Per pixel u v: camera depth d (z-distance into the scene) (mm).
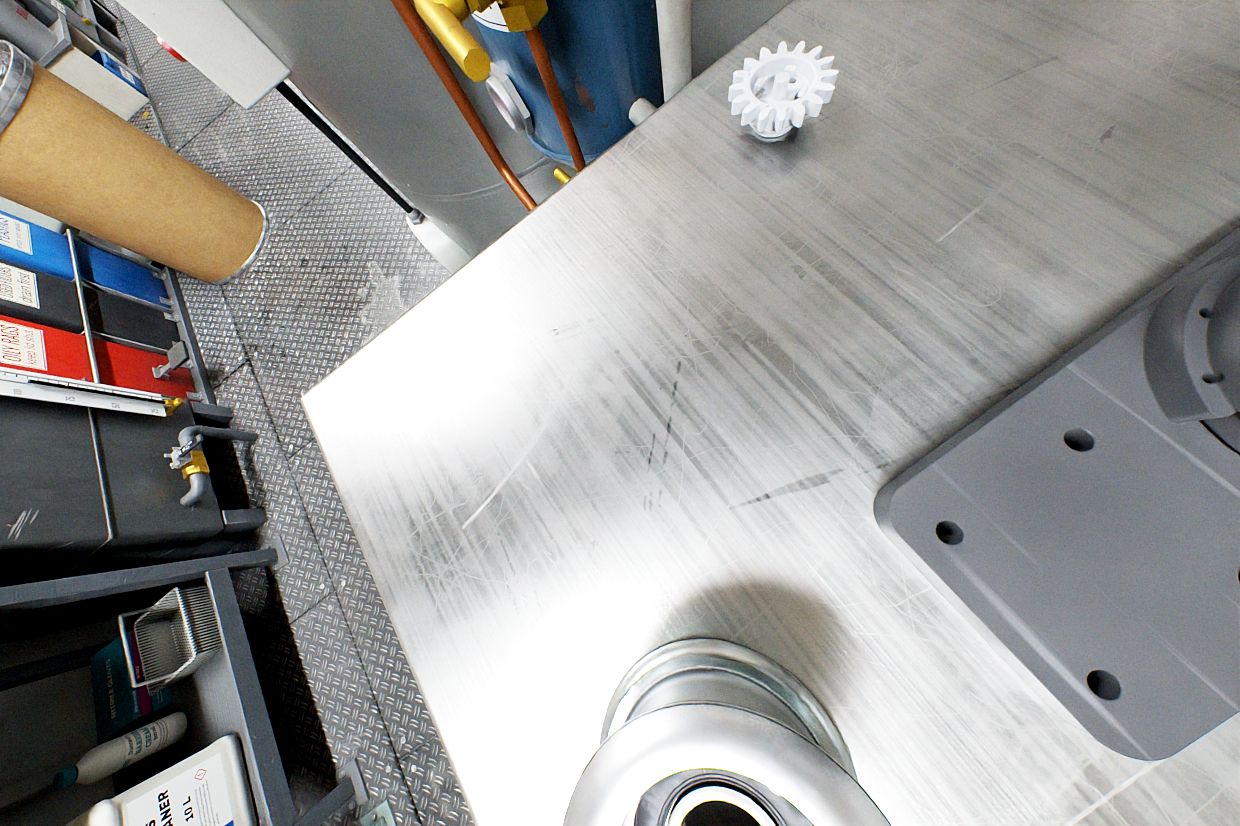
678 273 146
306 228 1575
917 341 121
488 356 158
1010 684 97
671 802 88
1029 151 126
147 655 971
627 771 81
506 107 276
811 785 73
